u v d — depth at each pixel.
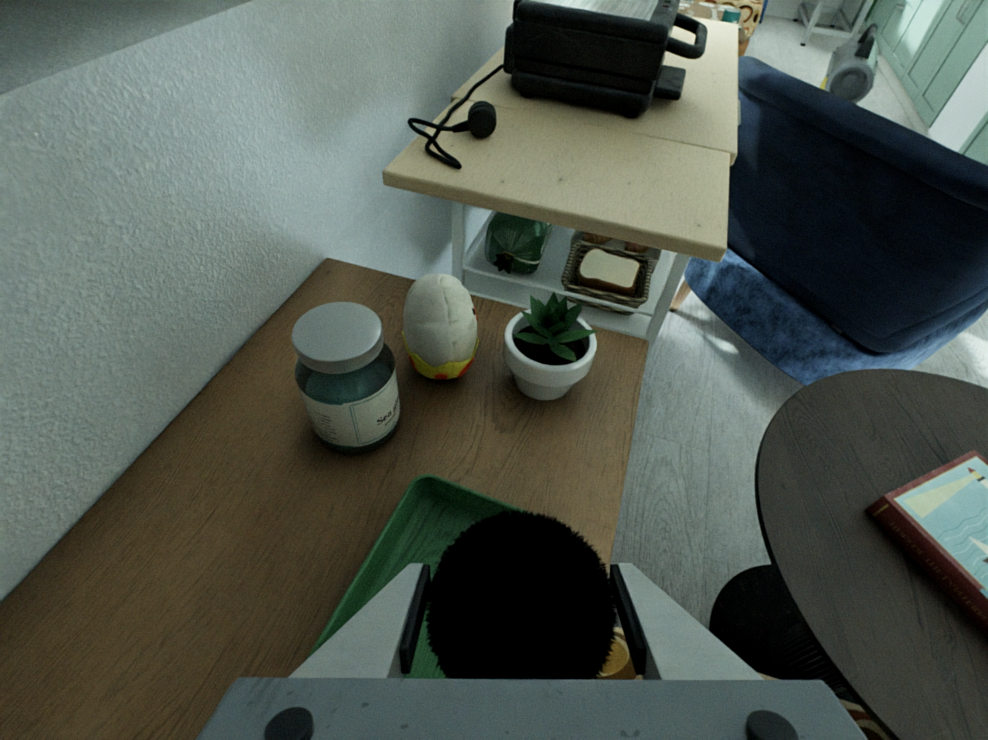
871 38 2.852
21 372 0.338
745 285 1.480
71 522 0.405
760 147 1.285
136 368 0.425
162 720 0.325
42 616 0.359
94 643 0.351
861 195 1.109
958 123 2.580
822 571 0.645
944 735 0.535
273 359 0.532
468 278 1.066
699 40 0.732
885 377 0.884
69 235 0.343
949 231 0.992
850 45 3.051
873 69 2.922
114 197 0.366
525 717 0.070
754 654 1.073
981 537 0.646
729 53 1.005
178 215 0.423
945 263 1.033
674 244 0.562
